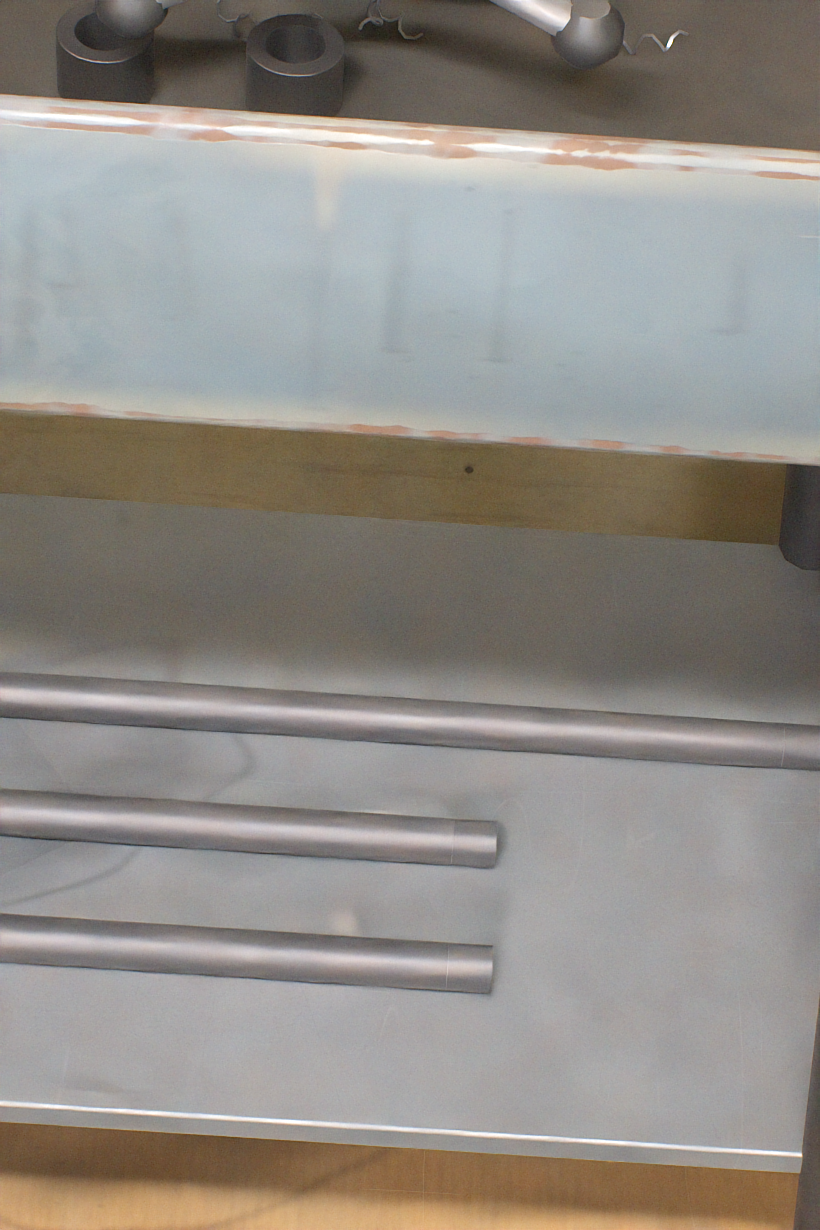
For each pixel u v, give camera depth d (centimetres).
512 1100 153.0
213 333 112.9
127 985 155.8
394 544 174.3
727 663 170.4
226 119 106.8
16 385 115.0
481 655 169.8
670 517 192.1
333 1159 182.5
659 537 175.7
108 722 164.9
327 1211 180.5
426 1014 155.7
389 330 112.5
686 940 159.2
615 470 189.6
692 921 159.9
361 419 115.5
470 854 159.9
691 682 169.4
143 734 165.4
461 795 164.0
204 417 115.8
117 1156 181.9
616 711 168.0
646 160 107.0
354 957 155.1
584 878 161.2
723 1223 181.3
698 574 174.1
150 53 112.8
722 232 108.9
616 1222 181.0
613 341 112.5
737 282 110.4
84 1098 151.8
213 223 109.4
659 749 164.7
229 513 175.1
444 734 164.6
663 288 110.7
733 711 168.4
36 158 107.7
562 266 110.2
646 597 172.9
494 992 156.7
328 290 111.3
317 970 155.1
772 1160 152.3
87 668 167.9
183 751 164.8
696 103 115.7
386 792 163.9
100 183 108.4
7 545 172.8
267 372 114.1
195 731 165.7
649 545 175.3
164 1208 180.0
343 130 106.9
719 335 112.1
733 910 160.5
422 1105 152.5
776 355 112.7
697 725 164.9
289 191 108.3
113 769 163.9
